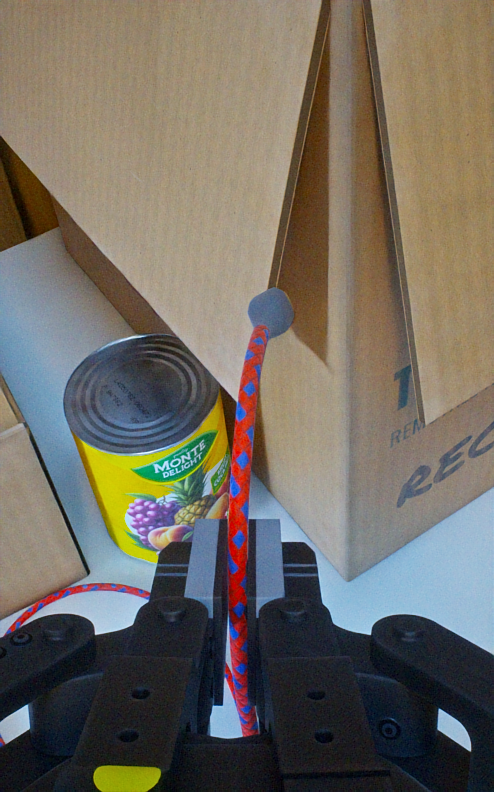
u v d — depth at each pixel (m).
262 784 0.115
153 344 0.465
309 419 0.412
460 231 0.293
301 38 0.256
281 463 0.475
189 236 0.340
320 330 0.356
